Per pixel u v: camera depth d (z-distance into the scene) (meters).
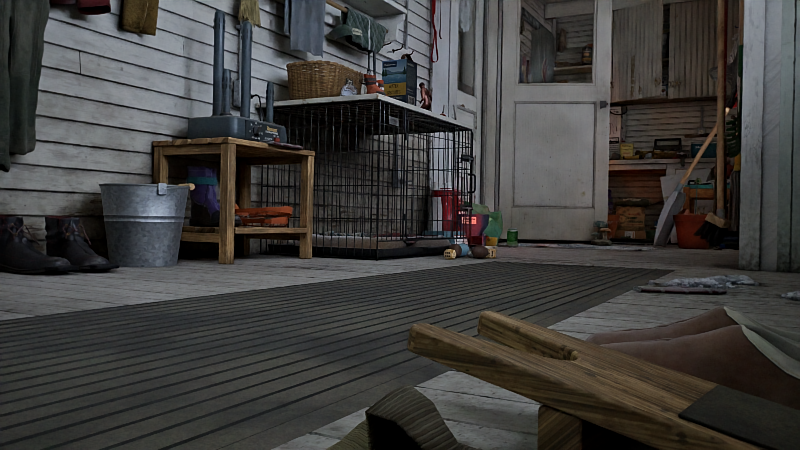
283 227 2.679
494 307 1.250
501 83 5.460
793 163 2.459
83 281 1.599
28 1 1.903
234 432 0.488
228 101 2.434
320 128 3.288
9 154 1.964
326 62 2.849
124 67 2.335
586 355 0.497
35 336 0.853
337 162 3.423
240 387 0.618
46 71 2.087
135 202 2.055
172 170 2.525
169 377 0.657
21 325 0.934
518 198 5.405
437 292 1.493
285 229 2.539
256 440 0.475
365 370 0.697
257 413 0.536
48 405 0.553
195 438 0.477
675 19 6.117
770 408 0.435
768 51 2.499
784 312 1.279
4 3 1.841
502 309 1.210
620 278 1.983
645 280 1.927
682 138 6.222
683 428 0.384
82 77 2.197
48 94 2.095
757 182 2.496
